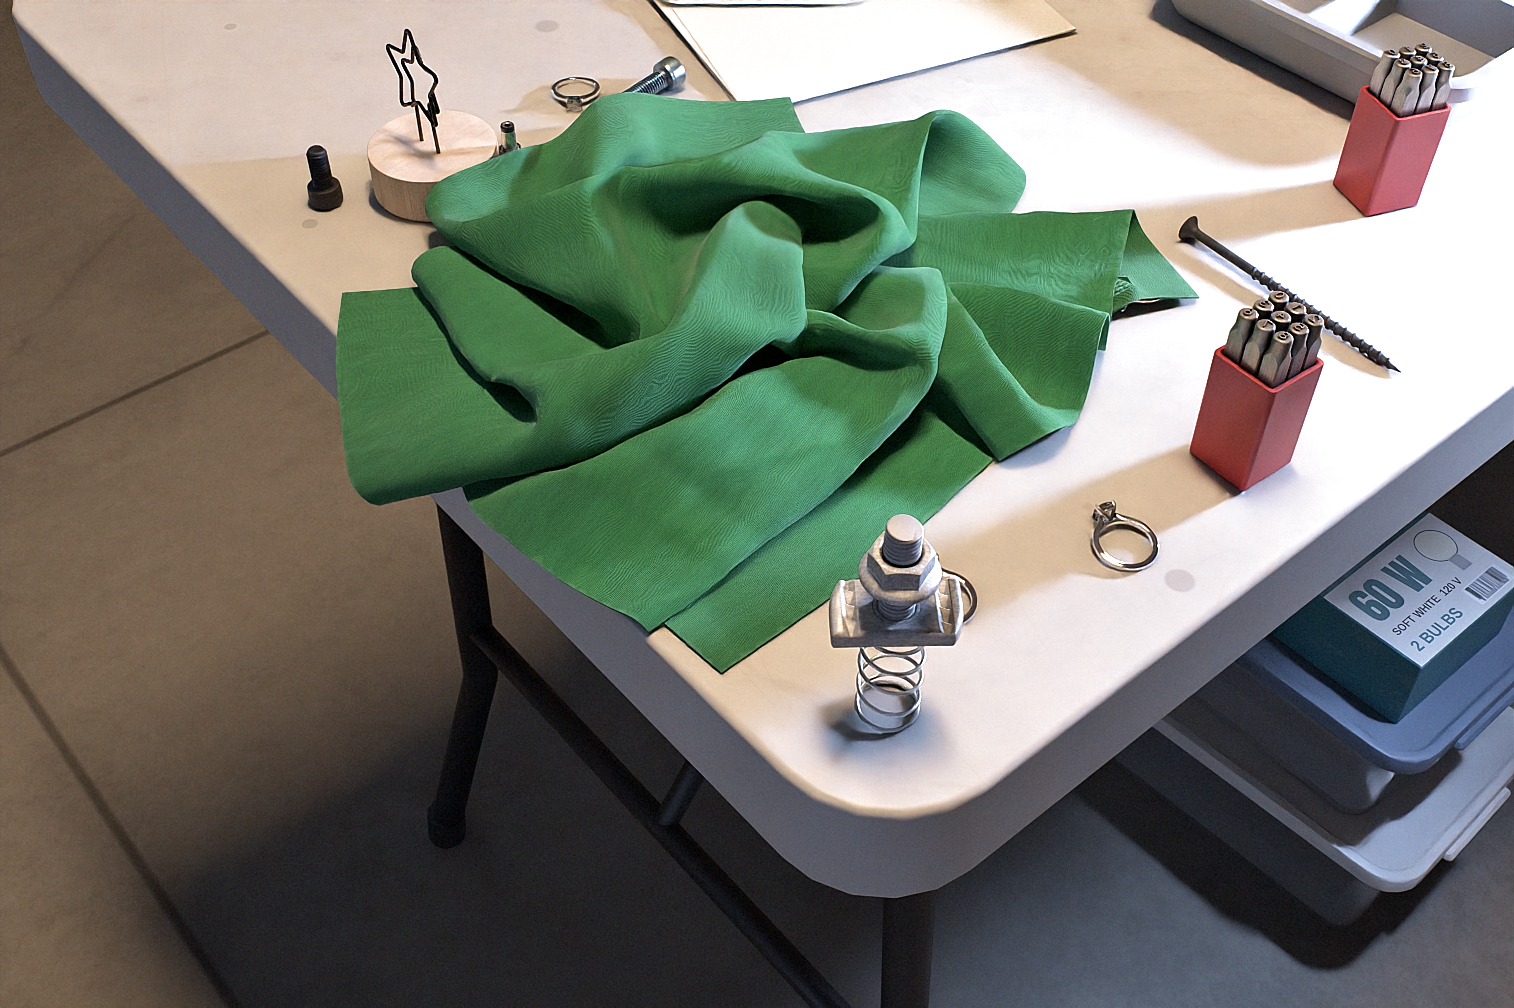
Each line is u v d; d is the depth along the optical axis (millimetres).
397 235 625
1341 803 1168
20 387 1668
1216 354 511
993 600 498
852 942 1235
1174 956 1228
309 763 1347
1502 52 708
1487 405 563
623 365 515
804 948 1231
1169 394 564
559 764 1347
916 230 605
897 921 764
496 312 576
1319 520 522
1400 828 1168
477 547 1045
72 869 1277
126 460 1595
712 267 539
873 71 702
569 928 1242
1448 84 602
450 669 1416
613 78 704
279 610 1462
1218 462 533
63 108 744
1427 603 1096
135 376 1680
